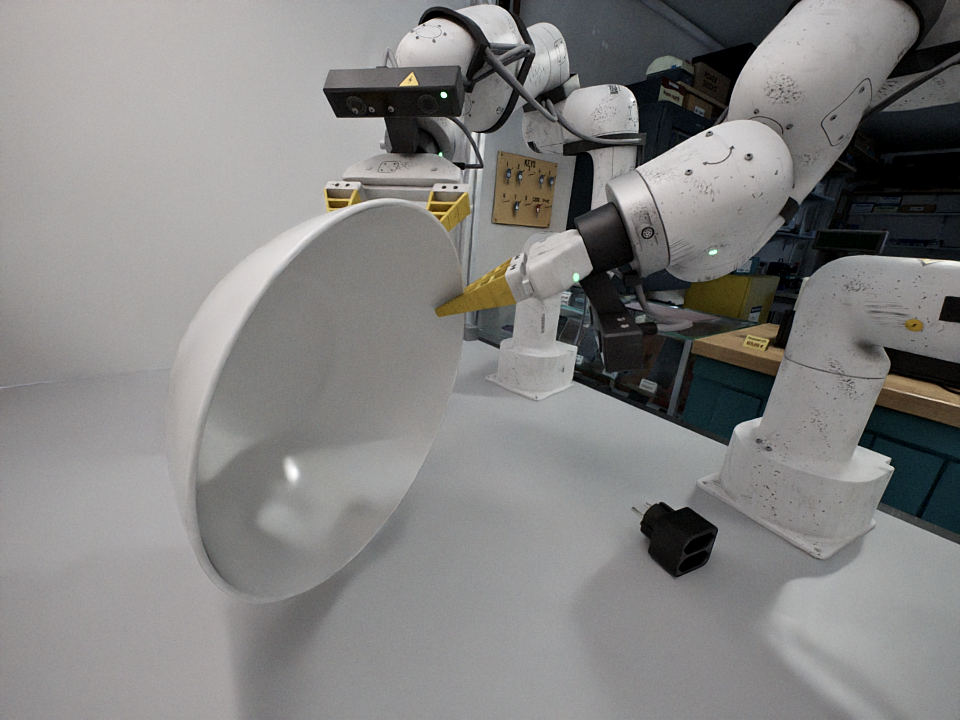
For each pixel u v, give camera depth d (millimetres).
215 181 684
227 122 671
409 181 391
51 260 597
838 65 246
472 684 260
